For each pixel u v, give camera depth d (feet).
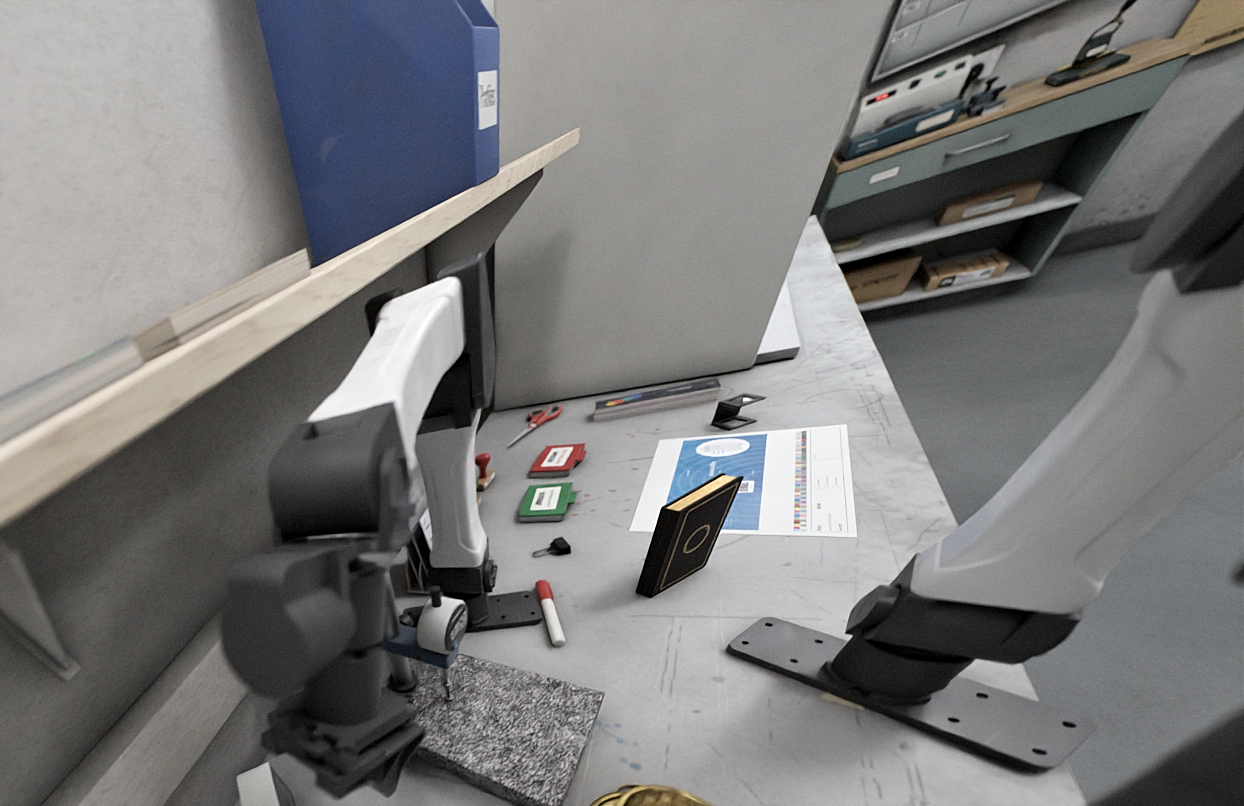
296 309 0.785
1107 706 2.962
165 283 1.327
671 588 1.811
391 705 0.946
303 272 0.991
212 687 1.612
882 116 6.202
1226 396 0.640
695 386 2.705
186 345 0.709
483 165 1.313
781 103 2.069
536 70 2.384
